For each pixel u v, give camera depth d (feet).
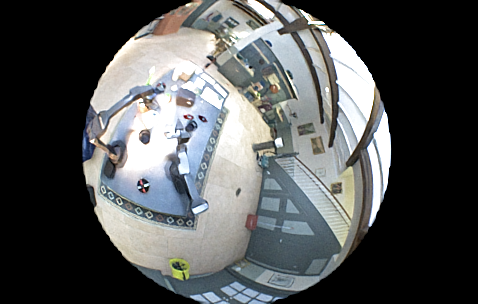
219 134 6.651
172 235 2.829
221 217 5.483
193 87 2.737
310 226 4.263
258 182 9.491
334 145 6.538
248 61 6.840
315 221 4.189
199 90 2.930
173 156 2.104
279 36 3.276
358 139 1.922
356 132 2.073
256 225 7.569
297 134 12.598
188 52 4.837
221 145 6.660
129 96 0.502
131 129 1.243
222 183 6.166
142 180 1.279
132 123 1.257
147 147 1.591
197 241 3.690
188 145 2.475
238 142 8.087
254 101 10.727
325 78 3.600
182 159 1.402
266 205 8.133
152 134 1.715
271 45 4.283
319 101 7.234
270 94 10.129
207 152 5.712
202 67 6.090
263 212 7.917
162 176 1.791
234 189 6.868
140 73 2.173
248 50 5.623
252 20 4.528
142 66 2.070
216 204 5.468
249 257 5.526
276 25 2.058
